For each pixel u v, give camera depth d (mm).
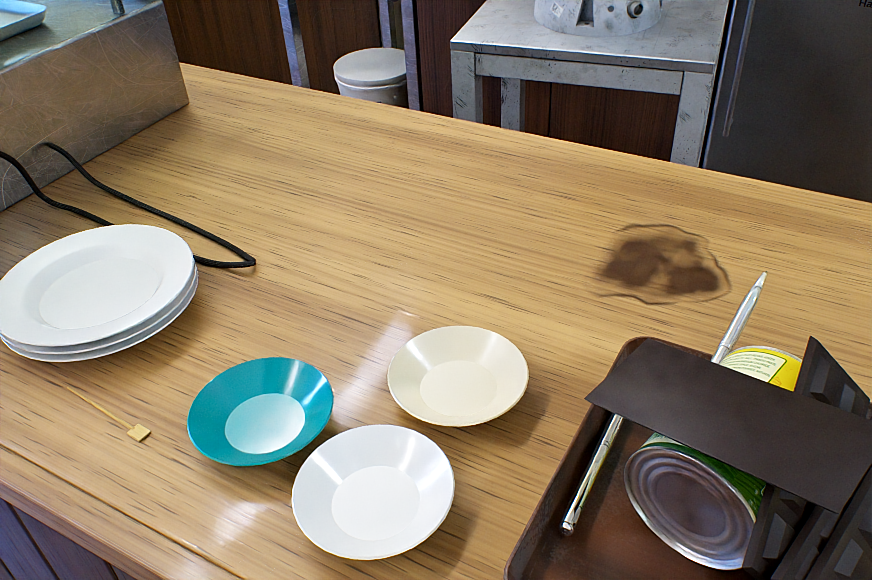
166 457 526
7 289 631
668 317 610
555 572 417
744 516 376
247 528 478
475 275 666
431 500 474
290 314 638
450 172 805
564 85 1884
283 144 874
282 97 974
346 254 700
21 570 655
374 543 456
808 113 1628
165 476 513
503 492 489
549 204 748
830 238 680
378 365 585
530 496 486
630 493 431
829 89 1581
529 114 1980
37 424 556
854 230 688
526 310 626
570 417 535
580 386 557
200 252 715
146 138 904
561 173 792
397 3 2682
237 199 786
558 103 1920
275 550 465
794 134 1667
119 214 775
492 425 533
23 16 862
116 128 884
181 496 500
